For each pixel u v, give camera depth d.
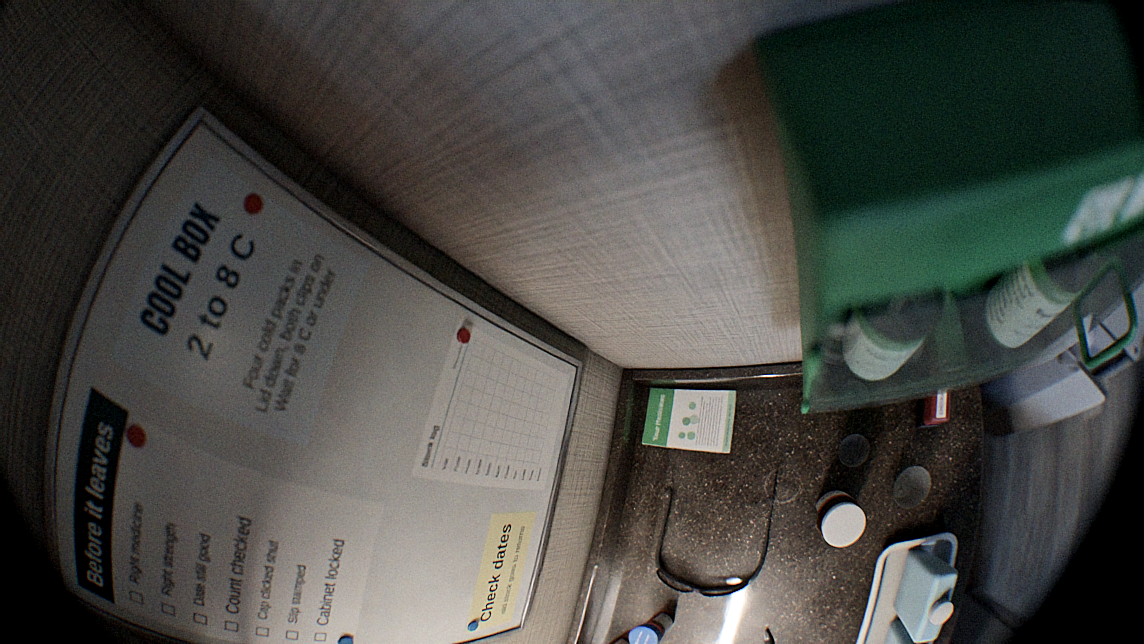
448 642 0.193
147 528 0.063
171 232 0.136
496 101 0.166
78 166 0.080
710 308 0.314
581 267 0.294
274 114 0.199
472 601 0.235
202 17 0.125
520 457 0.342
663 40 0.123
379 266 0.265
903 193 0.053
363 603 0.159
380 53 0.150
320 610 0.130
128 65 0.106
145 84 0.122
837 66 0.079
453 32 0.136
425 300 0.295
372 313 0.252
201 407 0.131
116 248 0.102
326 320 0.220
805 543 0.290
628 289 0.312
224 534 0.108
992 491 0.331
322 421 0.198
